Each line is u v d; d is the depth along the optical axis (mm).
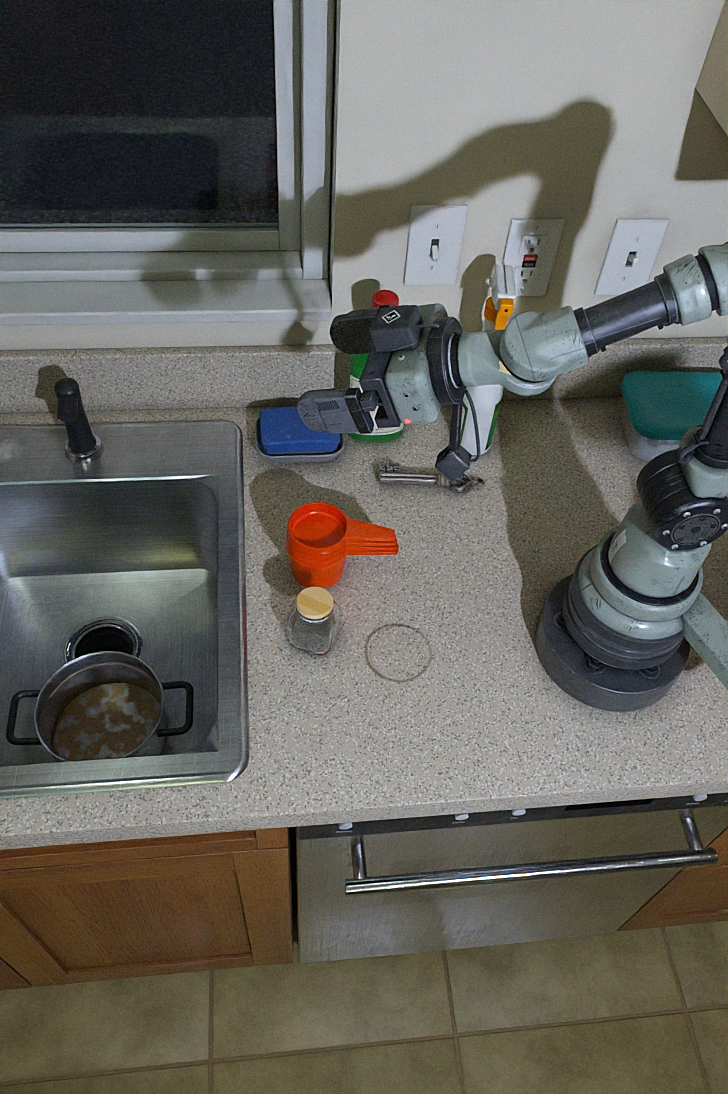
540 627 1060
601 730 1019
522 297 1215
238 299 1171
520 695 1040
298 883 1215
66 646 1265
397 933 1485
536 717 1024
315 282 1203
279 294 1183
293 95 1050
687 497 821
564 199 1102
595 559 952
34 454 1214
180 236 1182
